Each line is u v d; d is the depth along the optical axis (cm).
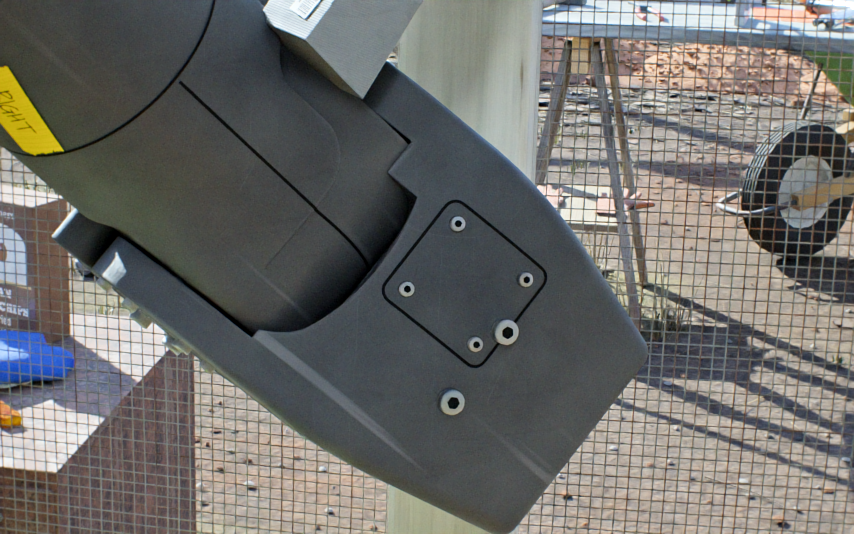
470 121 53.3
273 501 340.8
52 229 245.4
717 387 408.4
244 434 372.5
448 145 43.2
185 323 42.3
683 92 764.0
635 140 665.5
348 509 338.1
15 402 226.6
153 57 38.6
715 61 783.1
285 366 42.4
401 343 42.9
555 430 44.7
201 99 39.6
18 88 37.9
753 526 336.2
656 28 417.4
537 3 53.8
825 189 499.1
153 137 39.5
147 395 239.8
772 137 502.0
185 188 40.5
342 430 42.6
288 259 42.3
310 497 343.4
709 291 481.4
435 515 56.9
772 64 779.8
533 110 54.9
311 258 42.6
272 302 42.4
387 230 44.1
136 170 39.9
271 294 42.4
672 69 787.5
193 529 267.8
